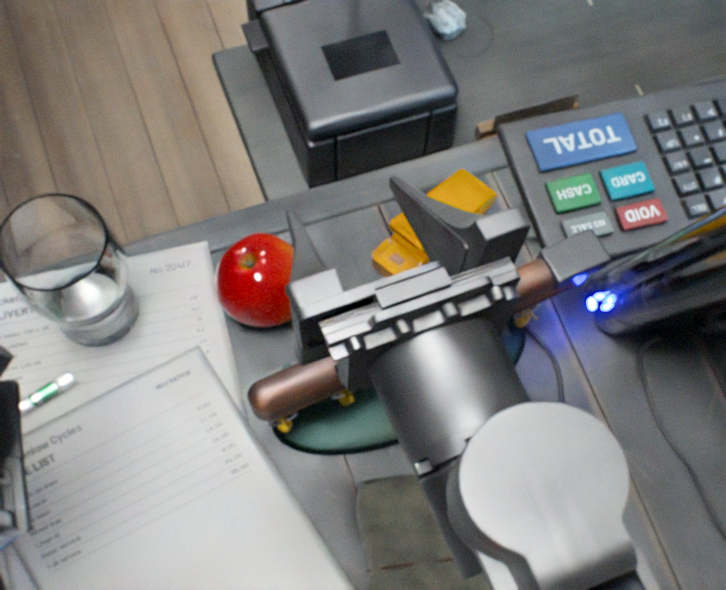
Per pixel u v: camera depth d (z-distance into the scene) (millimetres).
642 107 963
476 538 381
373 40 980
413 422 448
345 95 960
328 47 975
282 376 745
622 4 1164
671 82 1132
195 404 875
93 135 1922
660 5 1166
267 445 867
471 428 438
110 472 853
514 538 360
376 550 822
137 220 1870
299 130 984
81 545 833
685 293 675
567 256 778
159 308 902
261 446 866
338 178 1062
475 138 1100
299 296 431
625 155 946
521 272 777
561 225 912
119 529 838
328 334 433
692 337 912
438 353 448
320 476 861
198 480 854
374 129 984
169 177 1900
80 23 2001
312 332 458
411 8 994
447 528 442
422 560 818
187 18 2011
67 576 824
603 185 930
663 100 967
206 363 887
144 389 877
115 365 883
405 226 867
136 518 842
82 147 1913
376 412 866
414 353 450
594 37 1147
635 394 893
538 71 1130
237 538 840
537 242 935
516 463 369
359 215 937
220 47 1992
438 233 505
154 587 824
